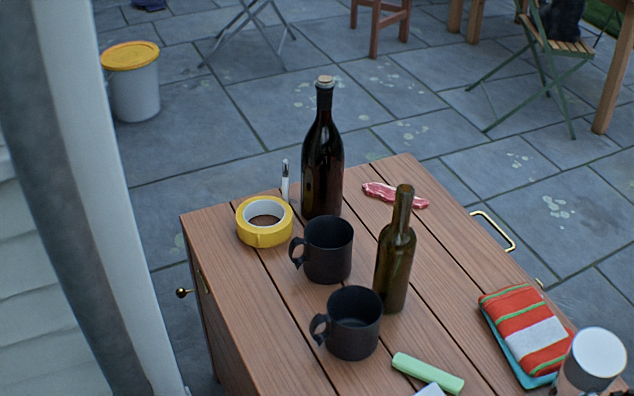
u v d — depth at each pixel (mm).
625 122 2601
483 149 2339
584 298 1701
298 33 3210
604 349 681
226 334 964
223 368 1207
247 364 844
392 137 2381
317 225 987
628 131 2534
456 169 2222
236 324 903
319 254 931
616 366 659
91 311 671
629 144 2440
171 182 2106
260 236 1022
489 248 1055
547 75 2953
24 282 713
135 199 2024
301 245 1050
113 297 709
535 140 2415
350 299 878
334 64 2901
